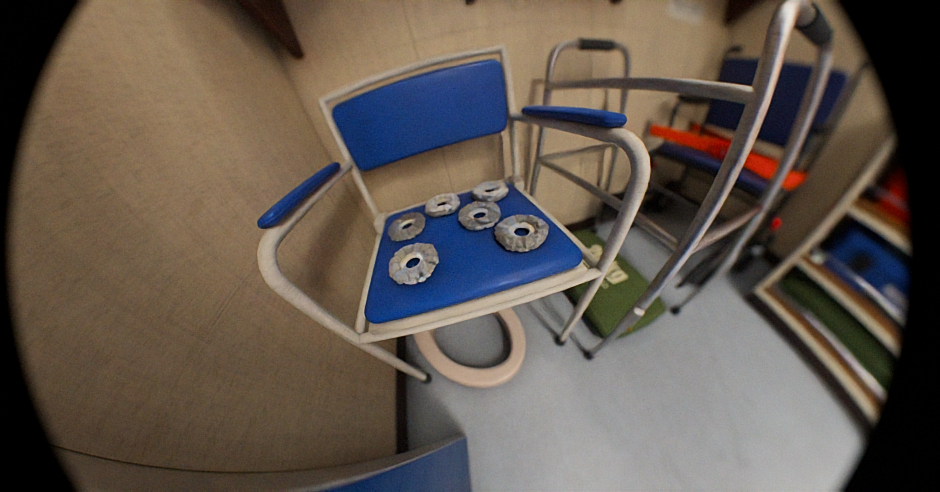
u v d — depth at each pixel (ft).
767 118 0.912
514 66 1.514
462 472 1.068
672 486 0.705
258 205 0.866
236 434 0.415
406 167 2.034
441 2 1.084
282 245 0.997
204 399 0.371
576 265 0.943
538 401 1.595
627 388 1.417
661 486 0.744
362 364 1.421
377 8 1.035
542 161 1.871
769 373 0.819
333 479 0.292
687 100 1.489
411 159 1.986
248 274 0.732
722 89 0.361
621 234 0.817
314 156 1.496
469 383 1.668
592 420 1.330
